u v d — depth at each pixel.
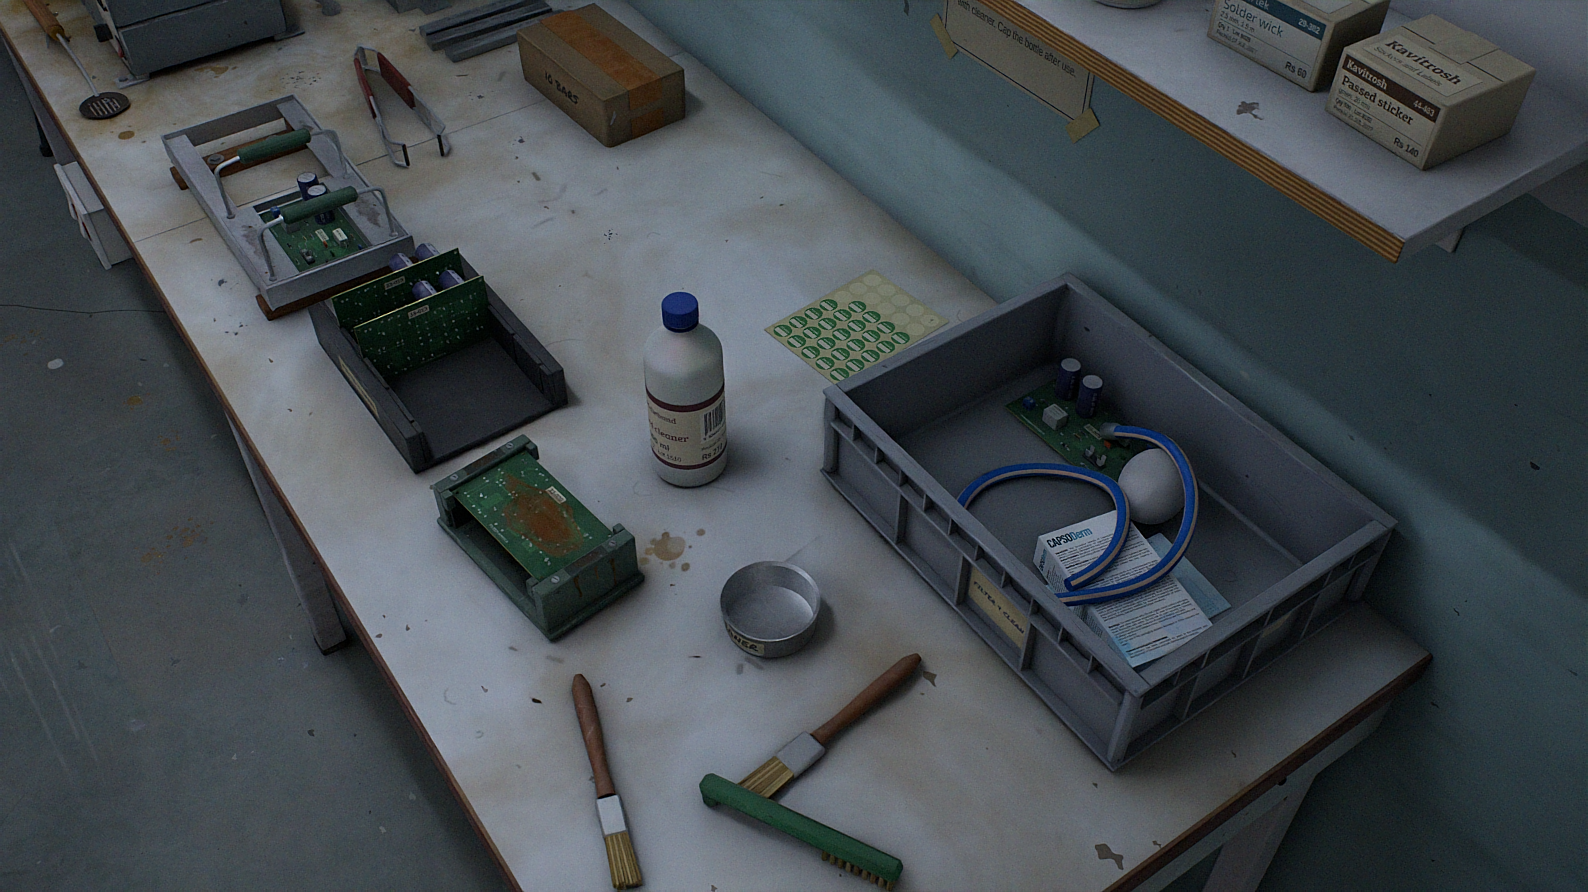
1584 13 0.873
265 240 1.532
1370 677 1.193
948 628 1.228
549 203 1.659
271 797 2.009
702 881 1.062
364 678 2.151
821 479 1.351
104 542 2.339
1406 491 1.157
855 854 1.050
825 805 1.107
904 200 1.605
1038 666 1.167
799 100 1.708
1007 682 1.189
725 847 1.082
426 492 1.338
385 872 1.929
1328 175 0.843
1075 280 1.373
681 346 1.233
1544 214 0.952
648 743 1.146
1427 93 0.823
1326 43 0.881
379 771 2.039
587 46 1.773
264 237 1.535
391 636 1.220
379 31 1.935
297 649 2.189
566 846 1.082
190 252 1.593
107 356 2.659
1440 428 1.101
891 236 1.617
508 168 1.709
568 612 1.215
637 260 1.585
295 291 1.488
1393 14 0.977
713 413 1.284
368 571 1.271
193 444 2.498
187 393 2.589
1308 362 1.188
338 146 1.583
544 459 1.369
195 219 1.636
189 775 2.033
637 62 1.747
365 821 1.983
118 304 2.765
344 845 1.957
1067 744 1.146
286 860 1.941
